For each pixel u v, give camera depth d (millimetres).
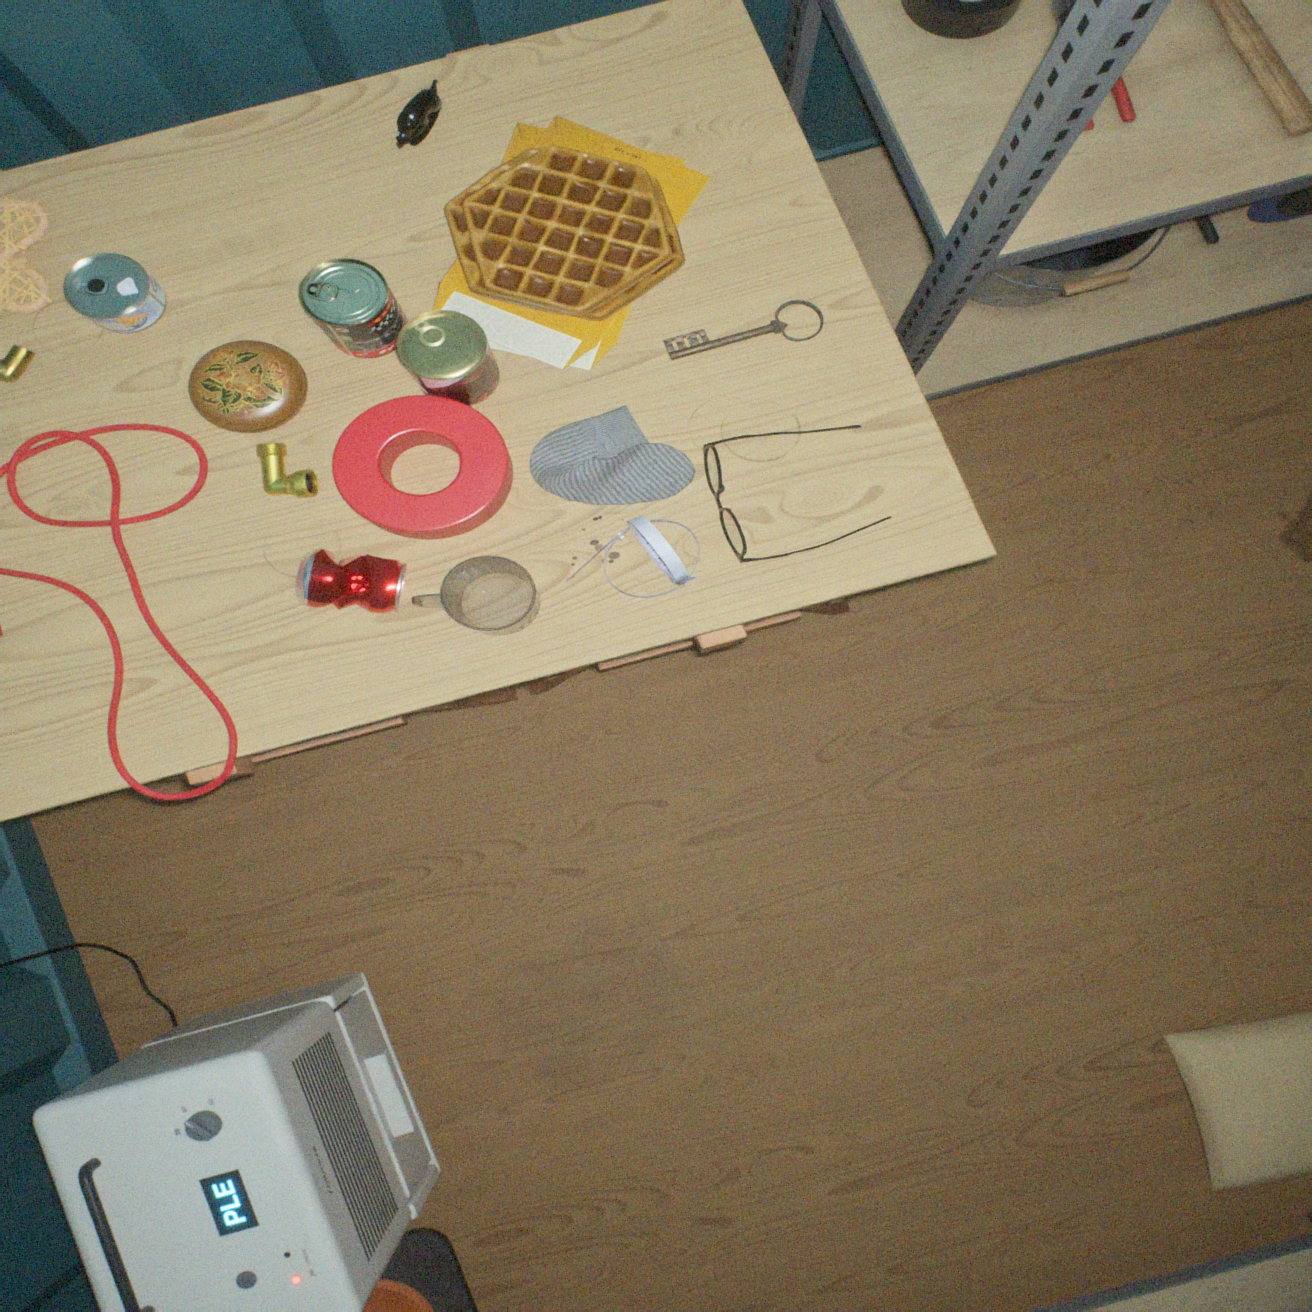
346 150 1406
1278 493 2104
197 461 1371
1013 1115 2004
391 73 1415
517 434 1371
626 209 1340
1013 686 2074
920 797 2057
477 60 1416
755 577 1352
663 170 1399
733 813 2057
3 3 1250
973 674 2077
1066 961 2028
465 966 2036
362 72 1522
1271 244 2045
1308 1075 1902
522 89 1412
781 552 1355
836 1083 2012
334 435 1373
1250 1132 1905
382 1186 1689
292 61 1523
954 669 2078
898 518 1358
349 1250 1495
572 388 1376
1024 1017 2020
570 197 1345
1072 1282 1977
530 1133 2008
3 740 1341
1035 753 2063
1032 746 2064
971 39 1454
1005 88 1448
